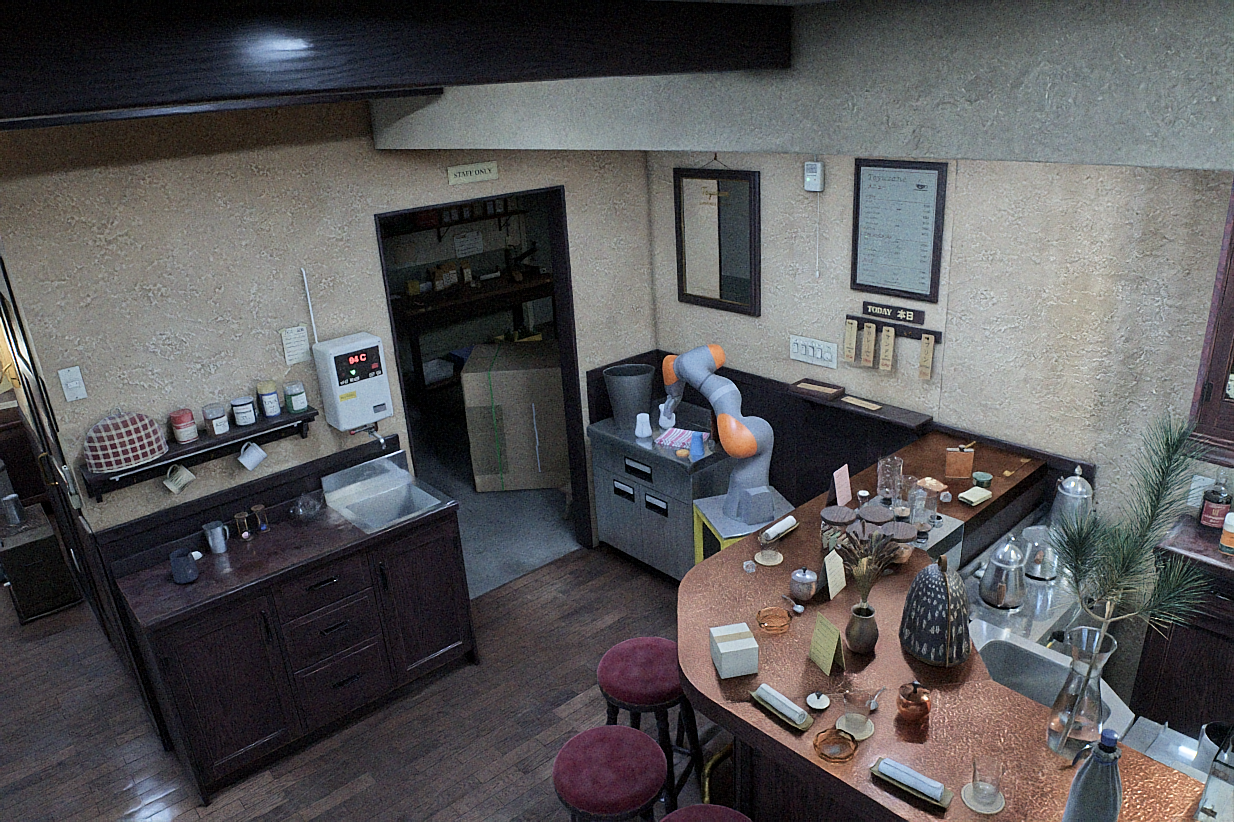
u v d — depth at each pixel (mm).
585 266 4355
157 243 2999
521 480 5641
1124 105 1395
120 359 3010
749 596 2520
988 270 3233
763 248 4044
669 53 1623
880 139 1763
